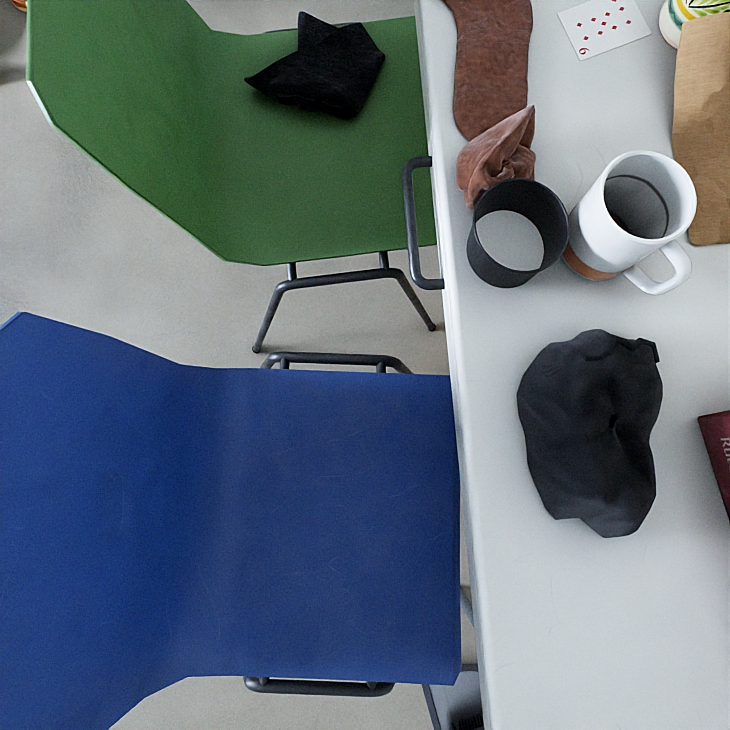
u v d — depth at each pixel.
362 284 1.257
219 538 0.700
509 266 0.479
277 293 0.821
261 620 0.689
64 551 0.457
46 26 0.456
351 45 0.837
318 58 0.826
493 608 0.430
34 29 0.440
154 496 0.595
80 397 0.474
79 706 0.478
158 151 0.617
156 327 1.235
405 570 0.704
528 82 0.524
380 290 1.254
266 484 0.727
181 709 1.079
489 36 0.522
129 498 0.548
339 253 0.781
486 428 0.458
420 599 0.695
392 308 1.246
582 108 0.519
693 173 0.499
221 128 0.808
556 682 0.419
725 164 0.500
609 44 0.532
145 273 1.260
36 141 1.327
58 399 0.448
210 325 1.236
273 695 1.085
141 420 0.568
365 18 1.402
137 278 1.258
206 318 1.239
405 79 0.847
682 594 0.432
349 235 0.790
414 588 0.698
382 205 0.803
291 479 0.728
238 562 0.704
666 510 0.445
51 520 0.442
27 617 0.419
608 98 0.521
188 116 0.720
